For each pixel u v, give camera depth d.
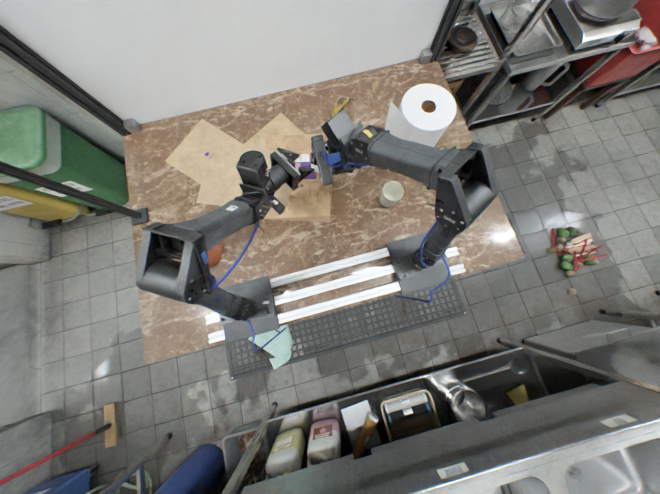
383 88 0.900
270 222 0.796
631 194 1.676
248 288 0.716
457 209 0.337
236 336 0.688
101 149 1.556
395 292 0.743
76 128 1.368
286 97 0.897
